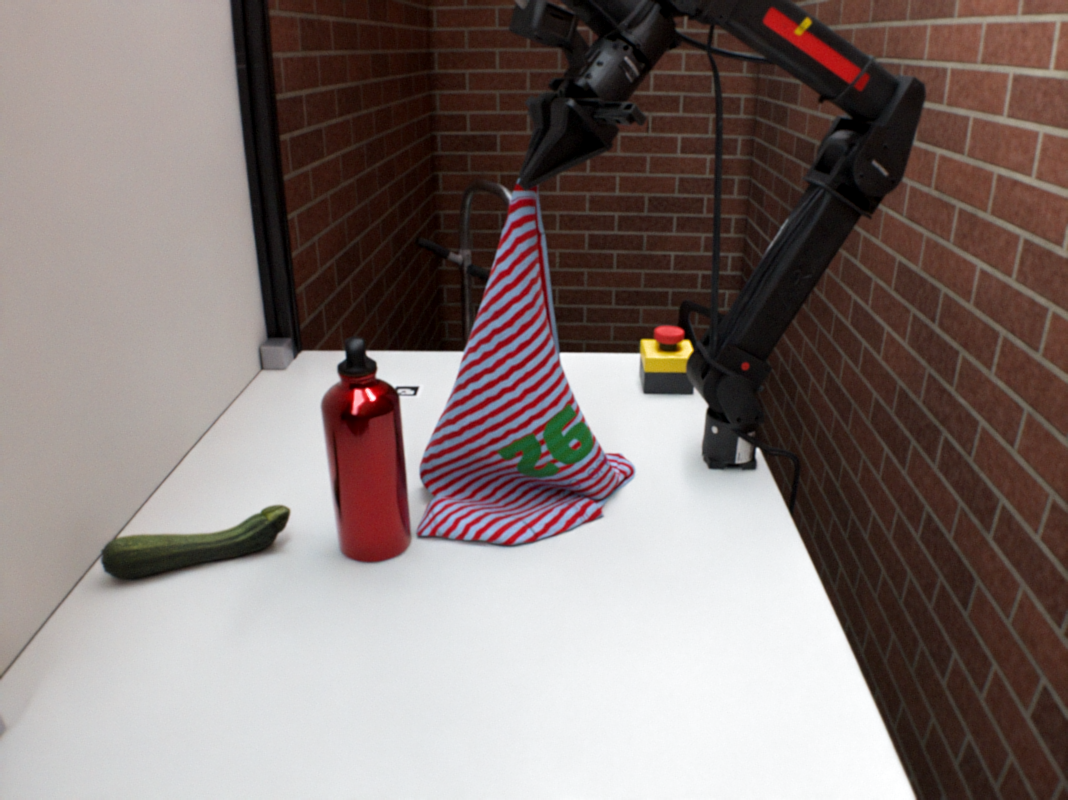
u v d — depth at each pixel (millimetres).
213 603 664
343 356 1200
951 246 1311
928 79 1383
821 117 2052
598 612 662
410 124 2558
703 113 2869
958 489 1275
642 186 2992
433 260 3058
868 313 1717
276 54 1388
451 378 1122
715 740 534
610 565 722
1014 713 1054
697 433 966
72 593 668
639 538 762
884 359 1621
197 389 939
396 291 2443
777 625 644
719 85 747
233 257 1039
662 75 2821
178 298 884
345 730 541
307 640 626
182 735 529
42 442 634
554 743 533
